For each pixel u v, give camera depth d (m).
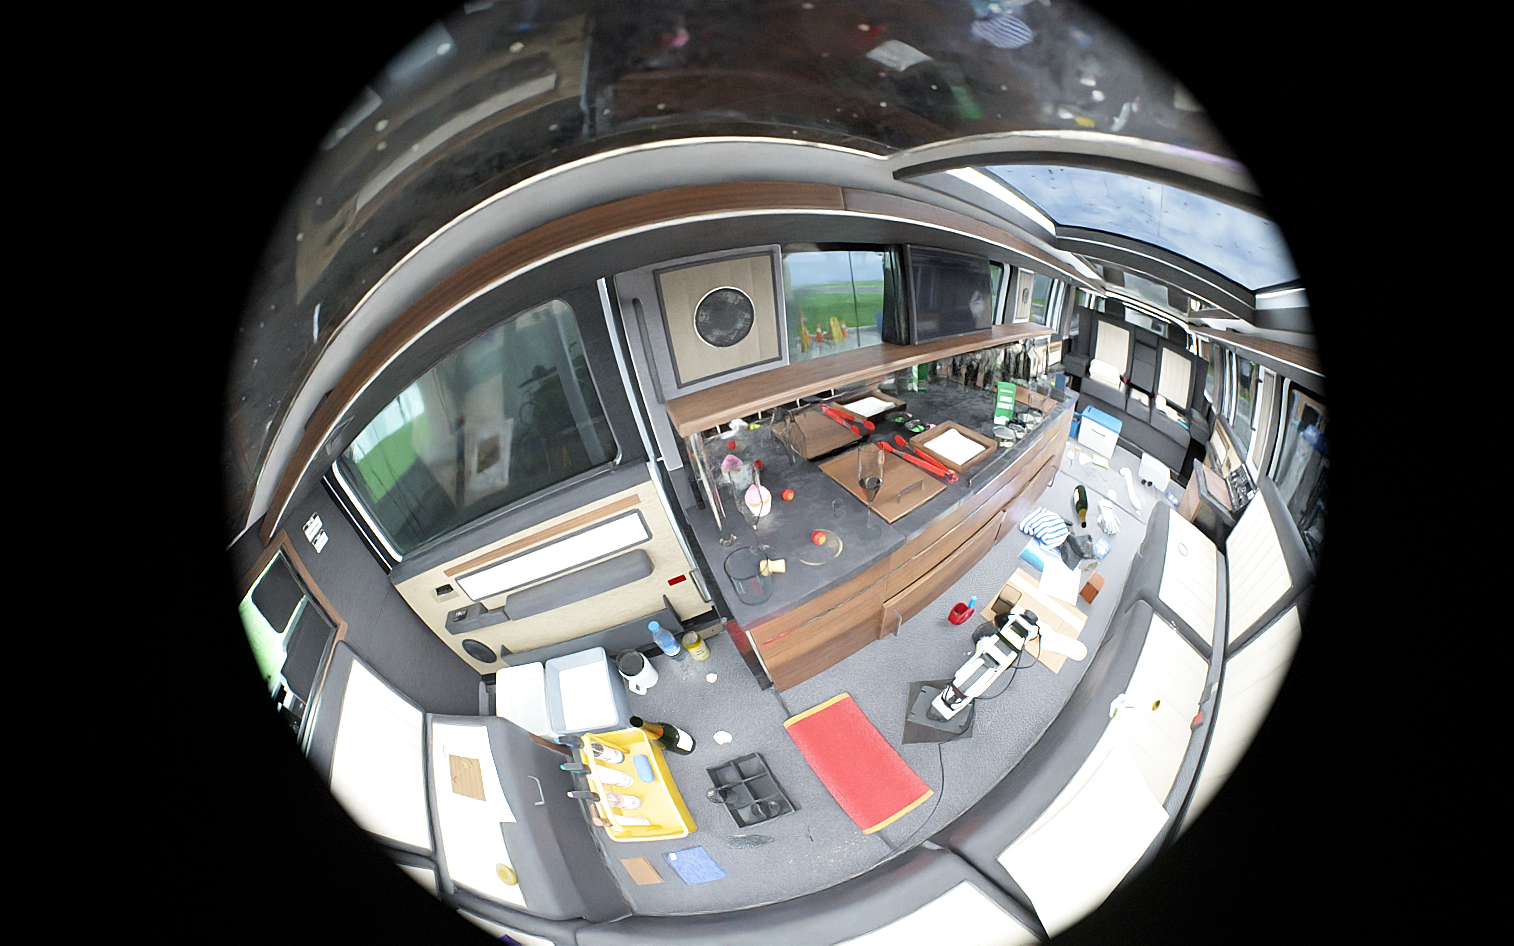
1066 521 1.053
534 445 0.692
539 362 0.593
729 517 0.822
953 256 0.772
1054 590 0.830
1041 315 1.573
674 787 0.501
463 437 0.556
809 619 0.669
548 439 0.707
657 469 0.899
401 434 0.407
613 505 0.785
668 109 0.108
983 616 0.871
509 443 0.648
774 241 0.581
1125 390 1.291
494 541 0.640
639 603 0.950
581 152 0.124
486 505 0.674
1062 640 0.643
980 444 0.911
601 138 0.117
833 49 0.053
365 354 0.101
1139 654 0.231
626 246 0.322
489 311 0.305
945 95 0.080
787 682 0.789
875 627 0.865
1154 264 0.220
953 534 0.842
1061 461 1.376
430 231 0.082
